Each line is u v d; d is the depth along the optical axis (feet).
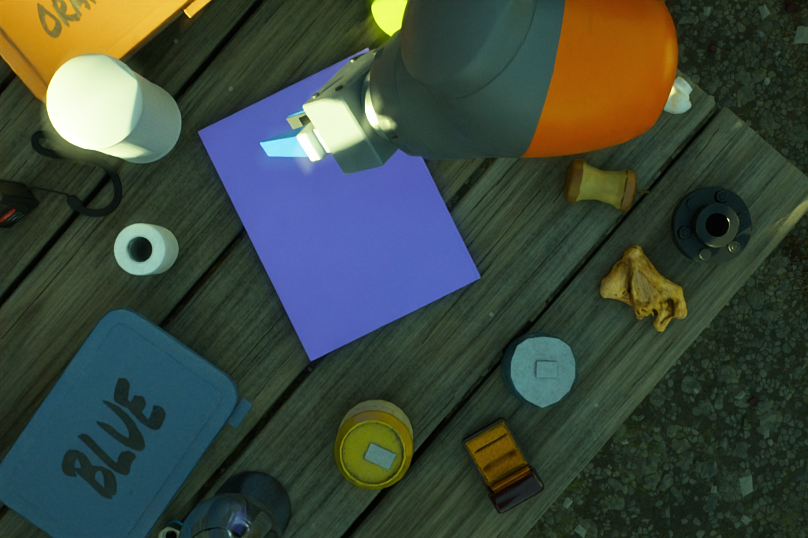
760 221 4.322
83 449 4.080
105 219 4.325
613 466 6.796
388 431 3.945
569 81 2.943
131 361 4.076
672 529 6.800
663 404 6.791
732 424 6.792
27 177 4.324
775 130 6.770
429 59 2.974
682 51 6.765
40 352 4.332
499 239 4.324
